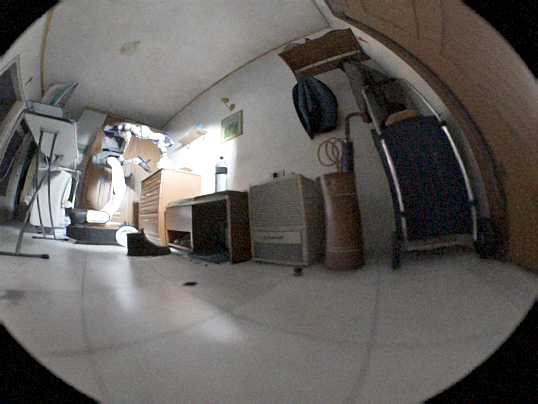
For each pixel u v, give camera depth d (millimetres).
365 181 800
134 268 544
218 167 1041
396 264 381
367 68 711
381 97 655
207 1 656
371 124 804
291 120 1151
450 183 358
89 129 1938
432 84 338
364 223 767
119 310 210
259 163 1260
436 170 398
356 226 563
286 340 178
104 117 2163
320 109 995
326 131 955
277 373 97
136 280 416
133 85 1769
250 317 266
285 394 55
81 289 237
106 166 1199
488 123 163
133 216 2087
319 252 755
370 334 149
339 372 81
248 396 53
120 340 115
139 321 192
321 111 932
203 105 2102
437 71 258
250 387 70
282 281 493
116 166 1230
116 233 1029
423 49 234
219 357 131
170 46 1237
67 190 1067
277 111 1247
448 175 365
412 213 444
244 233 849
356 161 844
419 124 439
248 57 1642
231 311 292
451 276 224
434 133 399
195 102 2332
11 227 571
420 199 431
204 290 413
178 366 95
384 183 737
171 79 1868
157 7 573
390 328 146
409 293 240
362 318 205
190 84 2066
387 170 544
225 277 548
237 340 181
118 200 1205
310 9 802
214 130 1740
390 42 383
